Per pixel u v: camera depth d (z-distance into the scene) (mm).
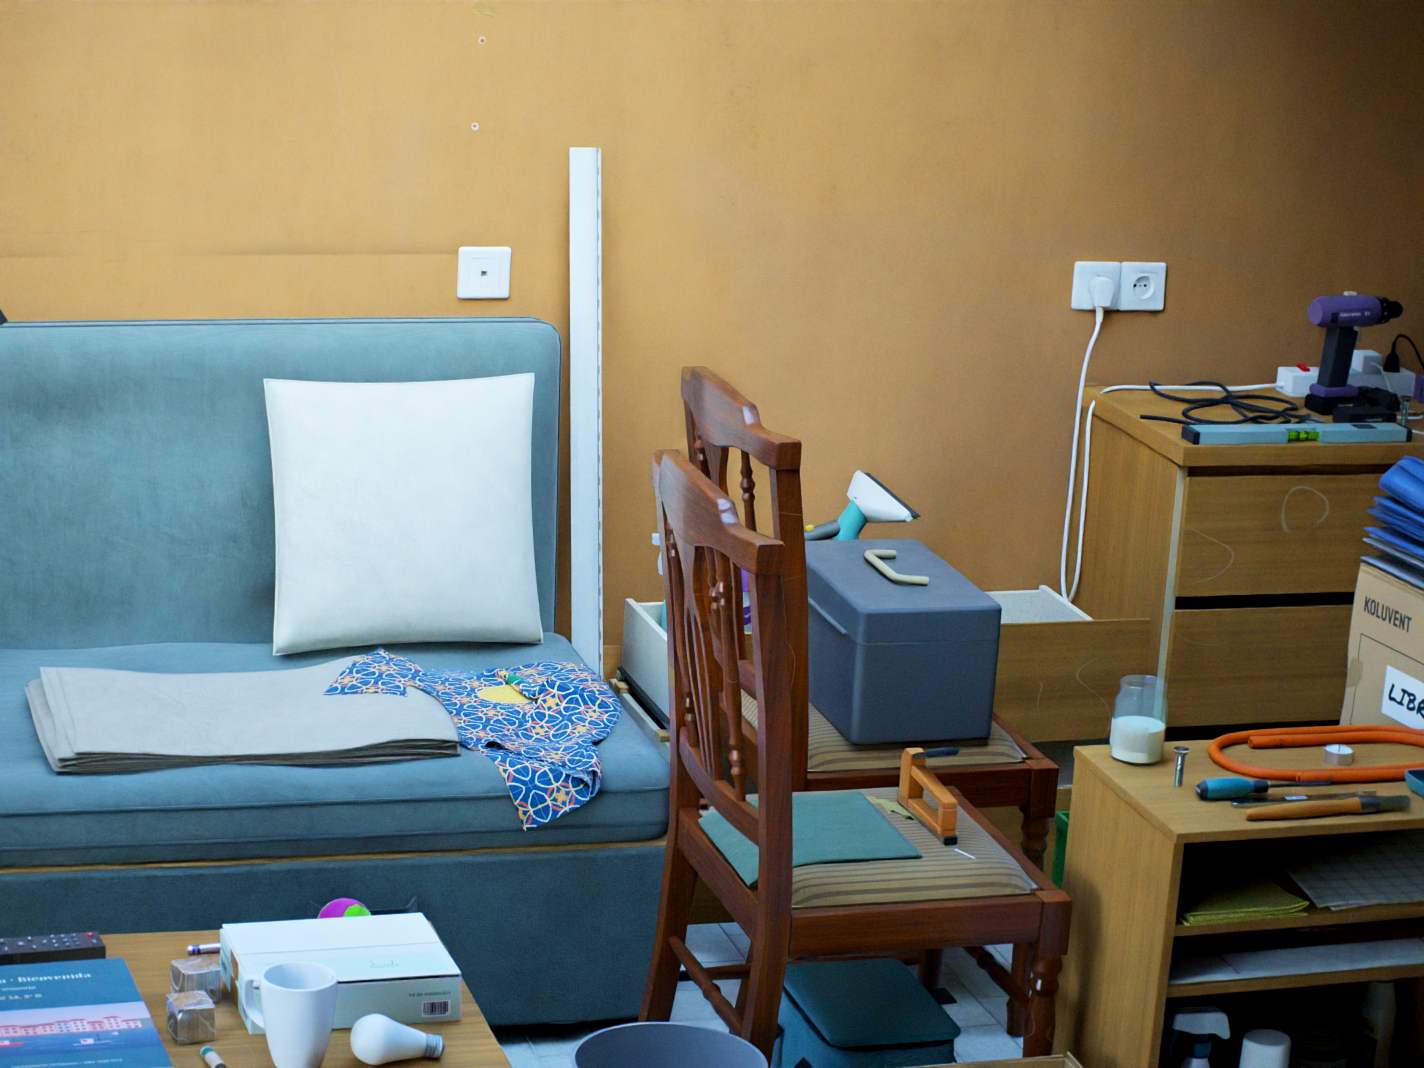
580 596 5346
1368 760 4341
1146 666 5416
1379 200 5732
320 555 4967
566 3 5225
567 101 5272
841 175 5438
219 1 5068
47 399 4965
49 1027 3619
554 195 5310
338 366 5075
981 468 5659
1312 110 5646
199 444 5039
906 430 5600
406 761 4564
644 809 4641
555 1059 4668
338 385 5024
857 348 5533
